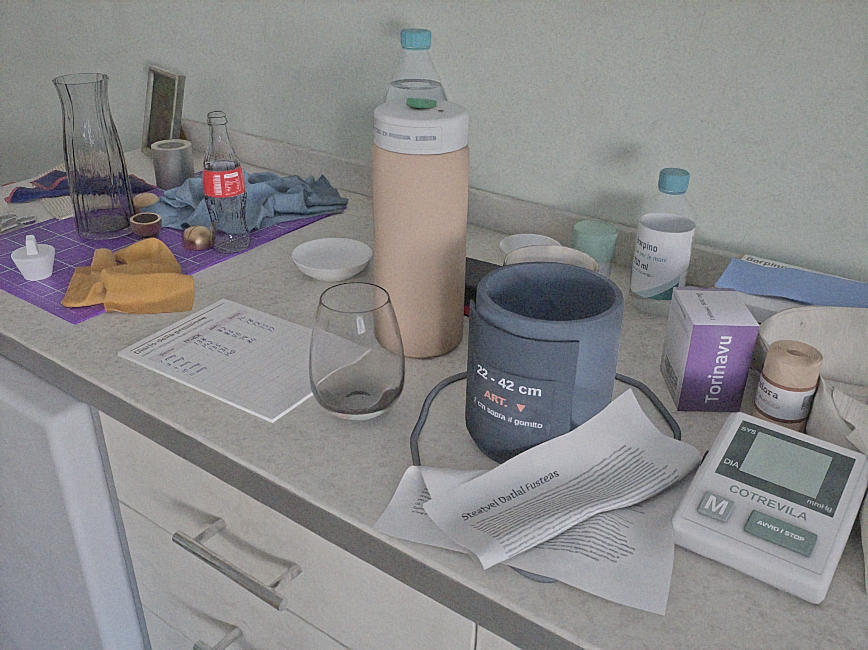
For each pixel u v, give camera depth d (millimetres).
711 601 555
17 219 1133
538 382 624
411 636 653
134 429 771
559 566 570
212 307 916
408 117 725
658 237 878
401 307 806
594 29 962
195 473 759
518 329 616
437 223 764
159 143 1262
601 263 979
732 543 570
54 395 859
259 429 722
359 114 1224
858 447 623
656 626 536
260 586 688
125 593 970
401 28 1121
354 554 633
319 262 1026
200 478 757
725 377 738
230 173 1001
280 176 1308
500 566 582
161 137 1387
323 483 659
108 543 926
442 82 1116
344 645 724
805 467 610
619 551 585
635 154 992
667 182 864
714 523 584
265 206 1166
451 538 592
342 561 670
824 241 901
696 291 770
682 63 918
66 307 912
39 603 1061
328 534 644
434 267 784
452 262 793
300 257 1016
